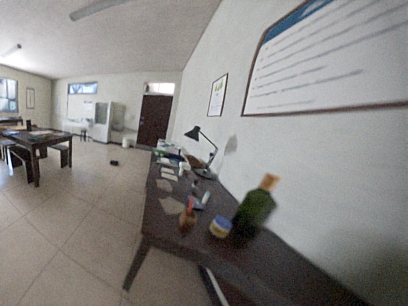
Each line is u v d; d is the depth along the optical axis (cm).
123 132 409.1
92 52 260.3
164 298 52.3
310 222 31.2
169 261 71.8
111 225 106.3
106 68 355.6
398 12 31.0
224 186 69.4
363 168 27.8
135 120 382.1
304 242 31.9
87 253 77.3
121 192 160.4
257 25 56.6
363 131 28.6
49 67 371.7
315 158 31.6
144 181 193.8
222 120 88.2
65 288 53.5
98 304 49.0
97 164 245.6
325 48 35.3
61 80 506.3
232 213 44.4
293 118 36.5
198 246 31.2
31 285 52.6
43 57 293.8
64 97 515.1
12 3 118.0
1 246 68.5
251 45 58.1
